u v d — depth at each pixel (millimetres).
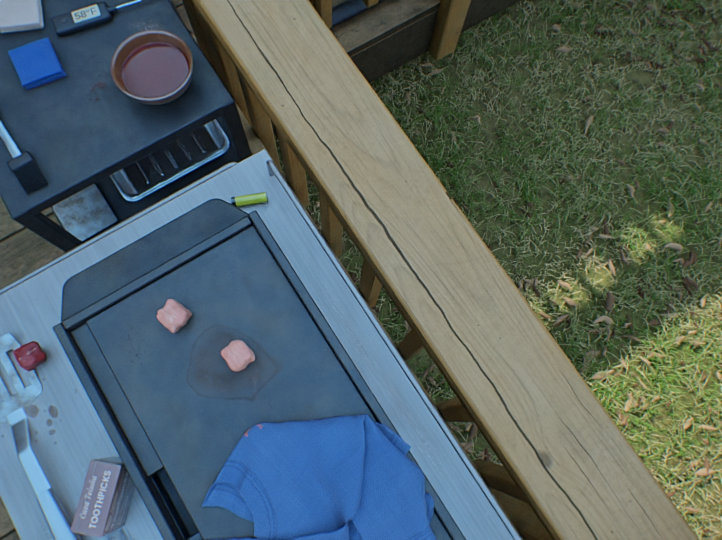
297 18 862
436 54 2155
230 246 722
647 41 2360
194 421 668
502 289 766
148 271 713
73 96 929
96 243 786
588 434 722
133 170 1146
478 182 2157
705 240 2143
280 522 627
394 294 770
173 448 660
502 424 722
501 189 2166
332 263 742
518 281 2094
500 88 2290
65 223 1116
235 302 705
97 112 923
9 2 950
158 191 1147
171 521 649
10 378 734
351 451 642
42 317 759
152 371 681
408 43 2061
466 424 1946
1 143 905
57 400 733
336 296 777
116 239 788
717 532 1891
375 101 831
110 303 694
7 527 1497
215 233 728
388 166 806
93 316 696
